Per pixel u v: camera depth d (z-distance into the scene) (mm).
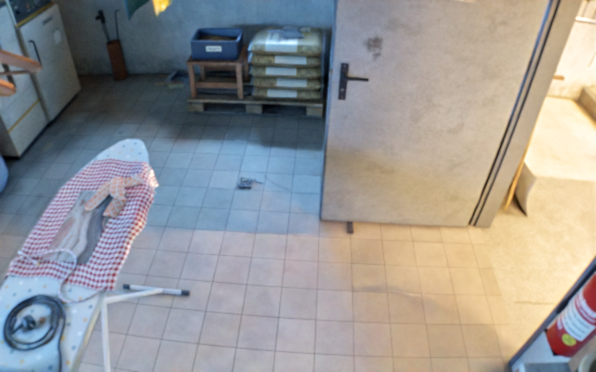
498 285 2327
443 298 2272
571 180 3061
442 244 2574
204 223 2702
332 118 2200
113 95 3995
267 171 3099
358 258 2496
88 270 1325
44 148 3334
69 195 1601
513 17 1729
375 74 2006
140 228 1496
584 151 3371
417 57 1923
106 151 1823
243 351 2041
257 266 2448
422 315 2193
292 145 3344
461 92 2024
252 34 3986
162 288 2287
